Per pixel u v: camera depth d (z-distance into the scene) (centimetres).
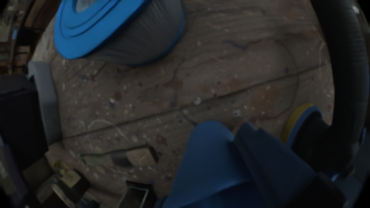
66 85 14.4
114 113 14.3
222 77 12.1
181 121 13.5
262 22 10.1
